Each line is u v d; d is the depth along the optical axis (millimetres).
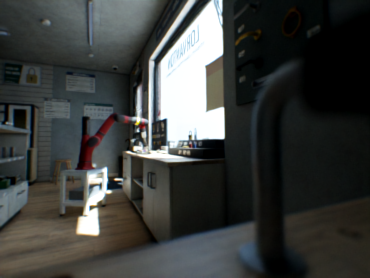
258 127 241
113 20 2827
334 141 757
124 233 1750
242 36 1102
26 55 3905
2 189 1925
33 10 2598
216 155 1444
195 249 265
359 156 686
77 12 2647
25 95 4144
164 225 1279
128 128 4962
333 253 252
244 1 1192
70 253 1438
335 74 78
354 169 698
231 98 1326
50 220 2068
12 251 1474
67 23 2886
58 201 2756
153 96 3313
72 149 4439
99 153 4660
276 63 976
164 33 2616
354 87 73
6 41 3368
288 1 921
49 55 3914
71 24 2911
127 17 2763
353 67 73
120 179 4409
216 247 270
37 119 4193
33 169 3912
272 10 1003
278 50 966
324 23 776
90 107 4631
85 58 4069
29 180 3786
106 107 4774
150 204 1590
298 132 890
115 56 3991
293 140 912
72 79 4512
